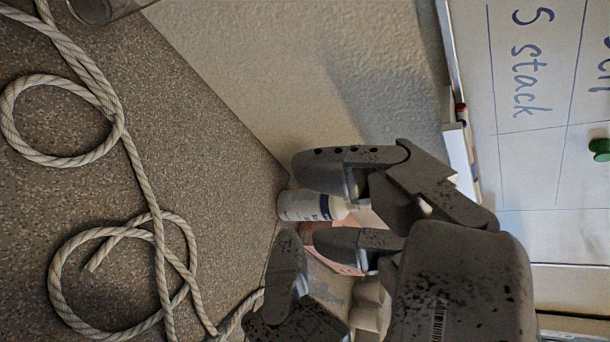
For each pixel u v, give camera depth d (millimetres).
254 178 646
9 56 328
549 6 336
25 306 323
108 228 380
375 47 433
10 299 314
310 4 401
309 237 746
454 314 86
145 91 455
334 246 191
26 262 327
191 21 458
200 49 498
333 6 397
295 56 472
